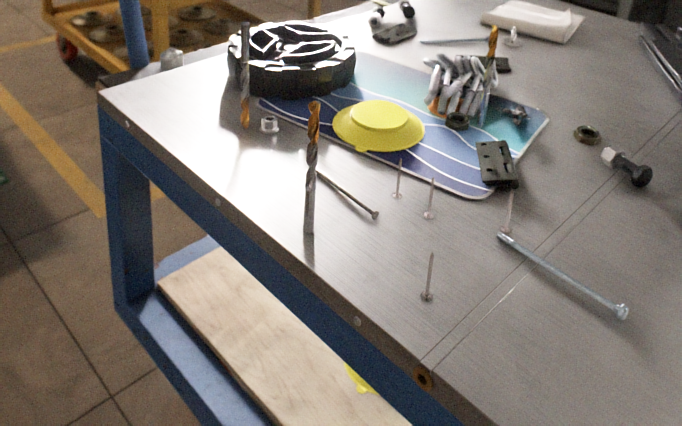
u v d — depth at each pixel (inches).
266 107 29.50
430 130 28.44
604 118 30.83
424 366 16.72
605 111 31.56
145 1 61.89
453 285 19.54
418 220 22.44
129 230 35.42
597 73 36.07
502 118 29.97
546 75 35.33
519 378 16.52
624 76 35.91
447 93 29.56
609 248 21.67
